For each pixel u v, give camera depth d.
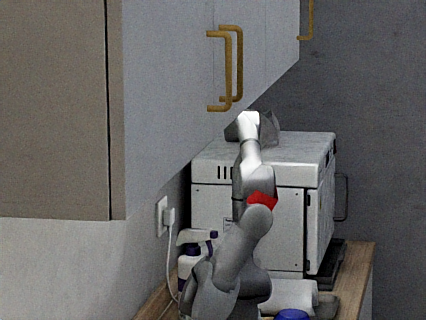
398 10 3.549
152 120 1.468
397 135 3.622
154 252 2.847
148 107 1.447
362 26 3.579
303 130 3.675
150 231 2.802
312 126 3.667
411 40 3.559
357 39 3.589
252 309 2.672
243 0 2.057
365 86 3.612
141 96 1.413
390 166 3.644
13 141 1.373
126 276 2.608
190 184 3.211
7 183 1.385
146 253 2.772
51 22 1.337
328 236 3.266
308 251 3.009
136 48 1.384
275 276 3.037
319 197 3.014
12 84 1.360
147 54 1.434
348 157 3.664
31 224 2.008
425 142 3.609
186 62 1.641
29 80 1.355
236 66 2.013
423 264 3.683
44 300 2.086
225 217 3.032
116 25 1.325
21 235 1.964
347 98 3.630
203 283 2.423
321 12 3.595
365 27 3.578
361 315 3.100
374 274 3.720
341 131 3.653
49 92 1.353
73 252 2.237
